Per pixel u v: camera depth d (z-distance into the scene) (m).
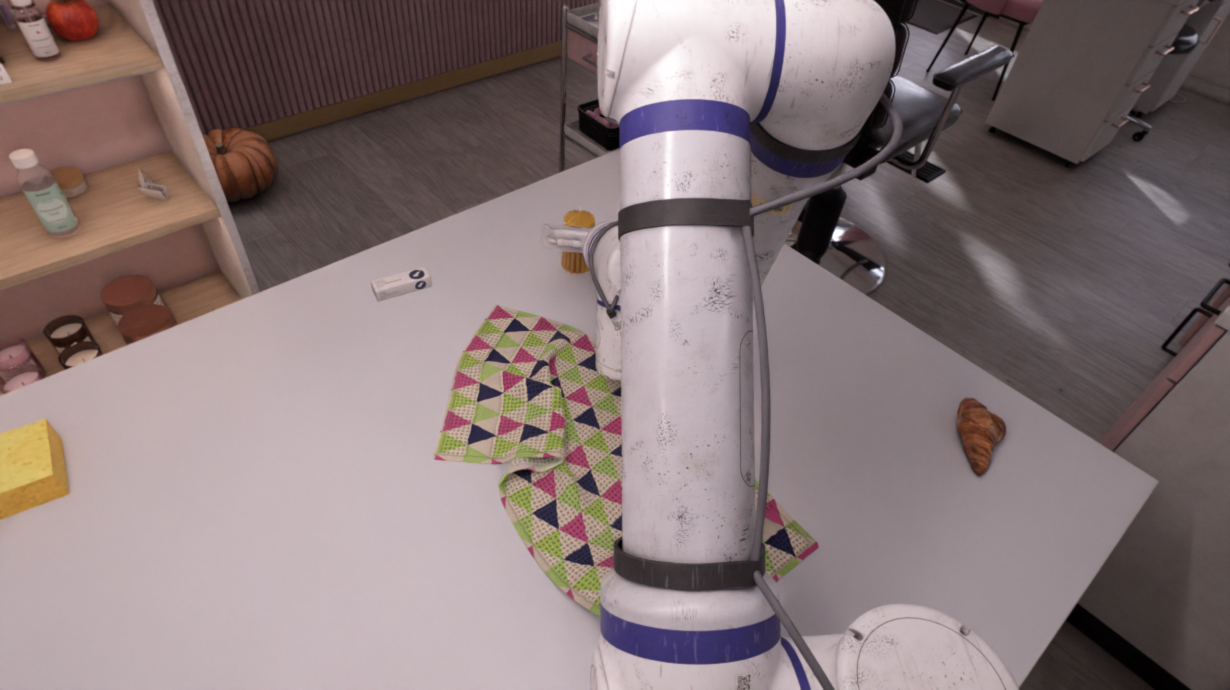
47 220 1.267
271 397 1.172
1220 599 1.452
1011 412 1.265
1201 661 1.542
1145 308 2.664
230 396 1.167
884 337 1.379
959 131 3.554
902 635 0.622
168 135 1.462
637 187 0.606
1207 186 3.342
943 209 3.043
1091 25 3.046
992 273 2.750
